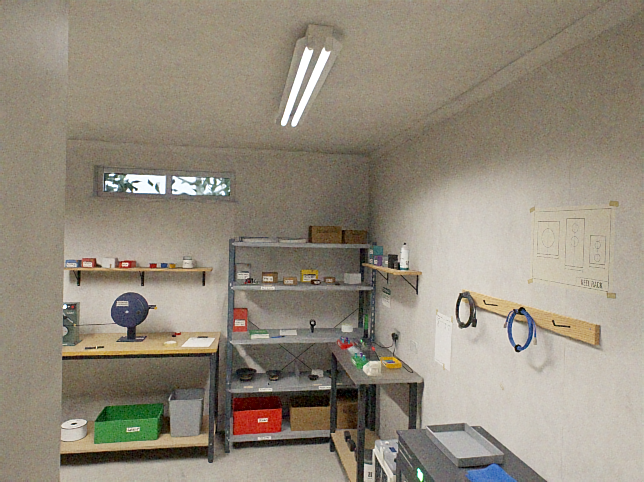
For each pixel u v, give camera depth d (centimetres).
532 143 183.4
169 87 234.0
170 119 302.1
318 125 309.5
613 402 140.6
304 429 382.2
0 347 17.2
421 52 181.7
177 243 398.6
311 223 418.9
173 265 381.7
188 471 336.0
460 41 170.6
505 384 198.6
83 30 168.6
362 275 426.2
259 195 410.4
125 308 350.9
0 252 17.1
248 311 409.9
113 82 228.0
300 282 402.6
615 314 140.6
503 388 200.0
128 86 233.9
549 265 171.4
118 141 383.1
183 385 400.8
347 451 339.5
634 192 134.7
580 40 157.1
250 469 340.8
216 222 404.1
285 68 203.0
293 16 153.9
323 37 160.0
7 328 17.7
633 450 133.1
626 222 137.3
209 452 348.2
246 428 372.5
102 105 271.4
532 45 172.7
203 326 403.2
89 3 148.2
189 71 209.7
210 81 223.1
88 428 368.3
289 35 168.8
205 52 186.8
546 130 175.0
